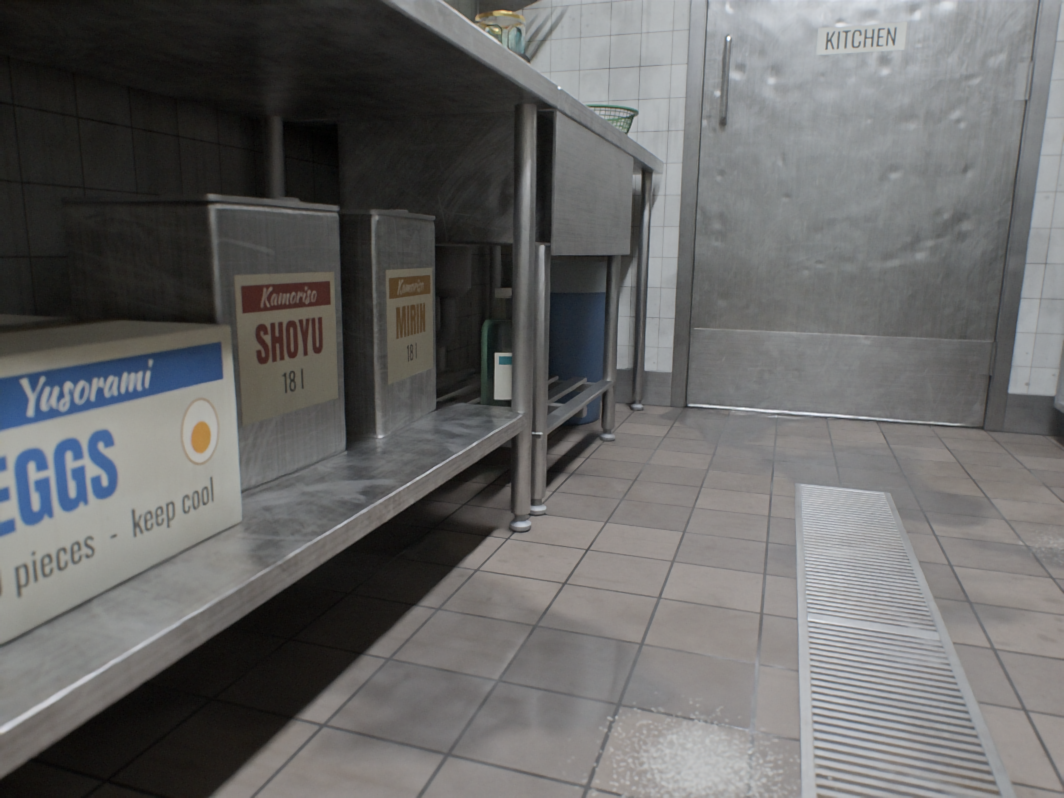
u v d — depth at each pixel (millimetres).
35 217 1078
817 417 2498
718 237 2497
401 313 1211
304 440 1009
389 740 831
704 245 2515
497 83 1144
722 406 2589
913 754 818
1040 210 2205
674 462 1941
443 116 1438
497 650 1020
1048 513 1596
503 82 1137
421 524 1481
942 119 2241
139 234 875
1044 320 2250
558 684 942
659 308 2597
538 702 904
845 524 1511
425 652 1013
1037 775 789
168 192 1303
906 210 2312
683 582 1238
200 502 760
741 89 2397
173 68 1076
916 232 2314
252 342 901
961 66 2204
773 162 2405
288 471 985
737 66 2389
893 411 2422
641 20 2454
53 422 592
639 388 2551
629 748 823
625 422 2386
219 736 834
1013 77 2169
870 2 2247
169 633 594
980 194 2245
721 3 2372
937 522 1533
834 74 2309
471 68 1051
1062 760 814
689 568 1293
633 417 2459
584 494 1677
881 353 2403
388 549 1356
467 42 963
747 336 2522
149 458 689
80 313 930
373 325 1143
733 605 1160
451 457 1093
